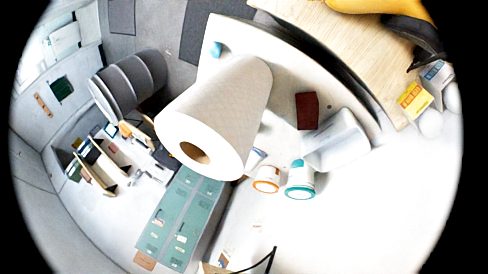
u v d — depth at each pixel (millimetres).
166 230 895
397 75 105
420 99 68
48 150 693
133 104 1100
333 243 216
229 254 705
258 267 398
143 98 1230
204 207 1156
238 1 639
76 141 1502
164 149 1428
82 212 737
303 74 231
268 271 332
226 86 136
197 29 897
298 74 236
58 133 943
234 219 1067
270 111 334
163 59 1244
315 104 220
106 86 724
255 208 830
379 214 144
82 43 1307
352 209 230
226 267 605
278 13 150
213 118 105
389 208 126
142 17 851
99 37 1130
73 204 699
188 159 167
